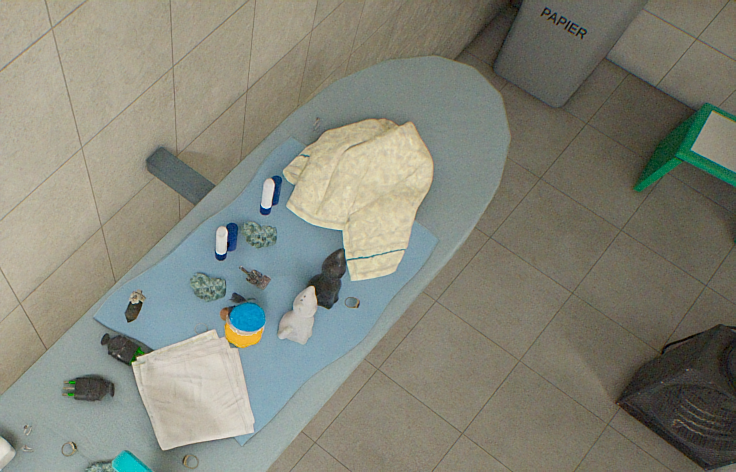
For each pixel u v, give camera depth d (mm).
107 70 846
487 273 1938
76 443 882
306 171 955
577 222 1982
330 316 927
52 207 956
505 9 2263
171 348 914
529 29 1973
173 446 859
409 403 1819
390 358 1863
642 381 1721
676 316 1872
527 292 1913
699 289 1897
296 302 819
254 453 869
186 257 965
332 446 1788
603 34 1829
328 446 1789
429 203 981
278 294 941
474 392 1822
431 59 1069
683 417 1713
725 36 1887
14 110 764
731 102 2005
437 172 998
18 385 912
